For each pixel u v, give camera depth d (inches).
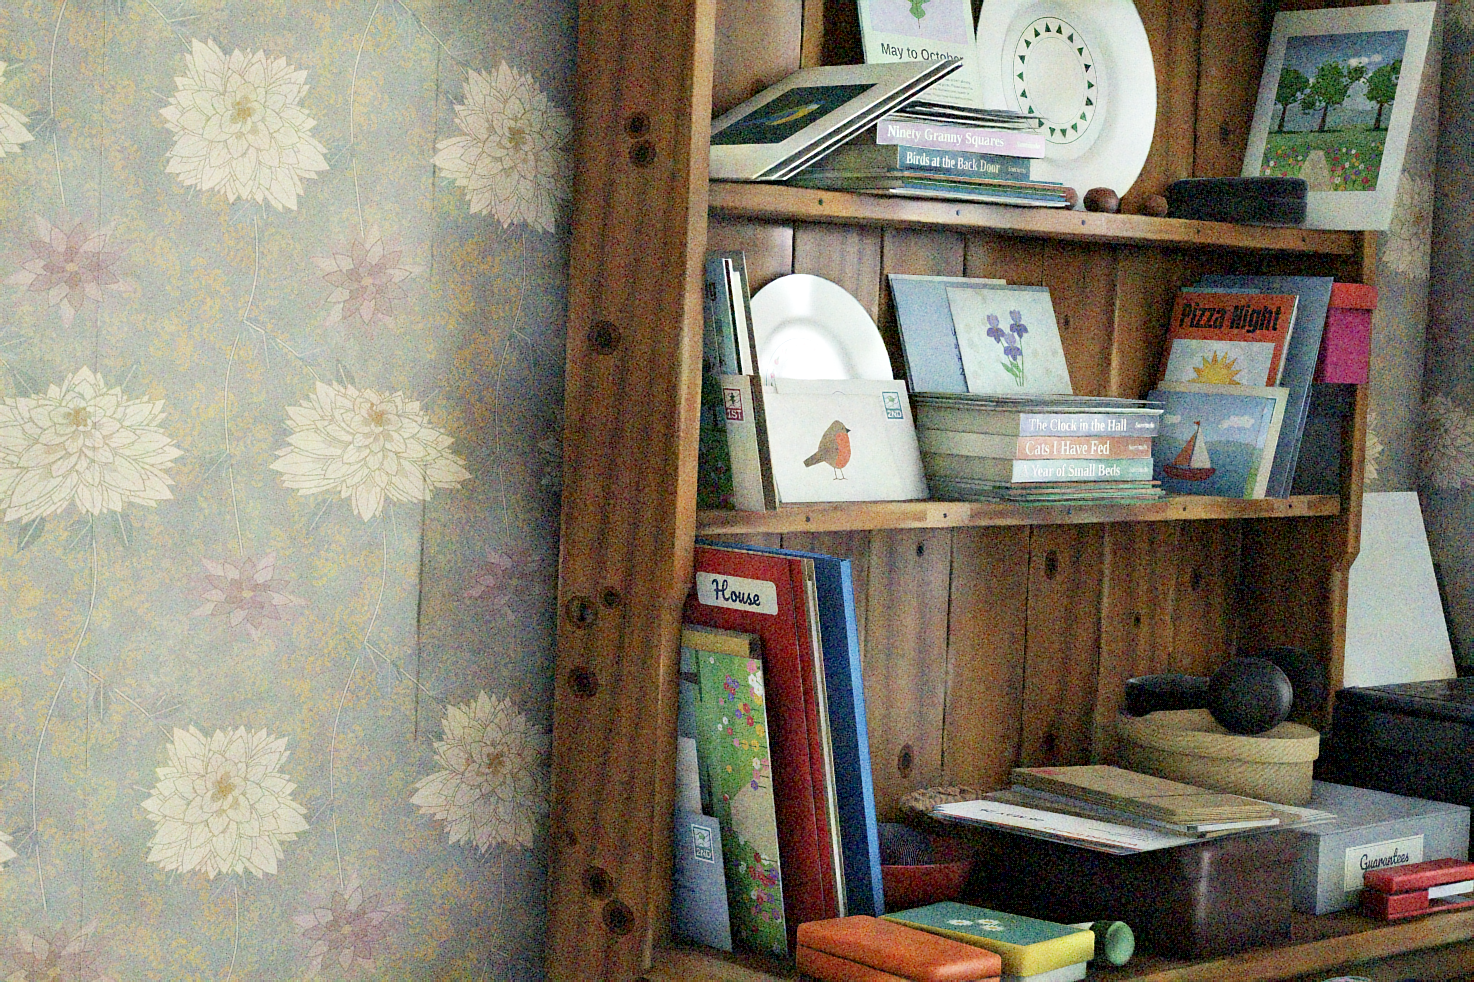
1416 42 110.84
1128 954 90.12
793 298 98.83
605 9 91.58
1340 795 107.87
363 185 88.60
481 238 91.89
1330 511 113.89
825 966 86.43
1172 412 111.85
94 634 83.29
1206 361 111.49
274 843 88.14
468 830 93.31
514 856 94.72
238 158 85.44
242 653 86.83
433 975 92.77
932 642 105.63
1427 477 128.80
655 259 89.90
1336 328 111.01
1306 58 114.57
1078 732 111.77
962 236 105.12
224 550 86.12
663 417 89.71
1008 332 105.96
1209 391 110.89
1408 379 128.11
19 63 80.34
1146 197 106.11
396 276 89.71
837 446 98.17
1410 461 128.69
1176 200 112.16
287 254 86.88
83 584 82.93
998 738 108.55
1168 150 112.91
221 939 87.08
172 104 83.77
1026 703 109.52
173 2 83.55
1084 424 101.15
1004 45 105.19
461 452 91.97
